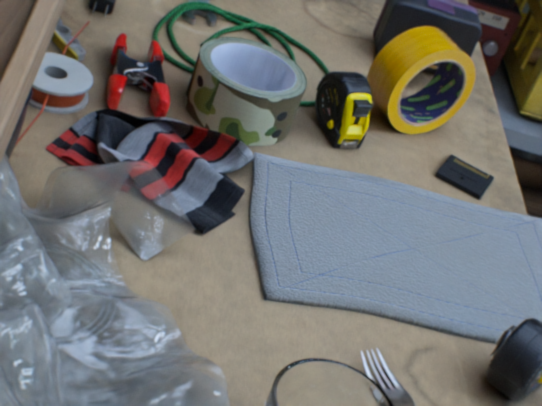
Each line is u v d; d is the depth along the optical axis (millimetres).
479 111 1271
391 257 979
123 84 1032
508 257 1036
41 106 1001
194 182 967
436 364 888
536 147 1871
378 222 1017
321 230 979
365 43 1321
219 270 898
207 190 964
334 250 961
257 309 874
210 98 1045
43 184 917
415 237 1016
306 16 1331
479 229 1059
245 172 1023
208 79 1040
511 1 1926
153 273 870
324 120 1117
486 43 1945
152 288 856
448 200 1084
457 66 1156
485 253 1031
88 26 1150
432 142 1178
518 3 2045
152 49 1108
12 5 571
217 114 1046
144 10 1216
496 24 1931
